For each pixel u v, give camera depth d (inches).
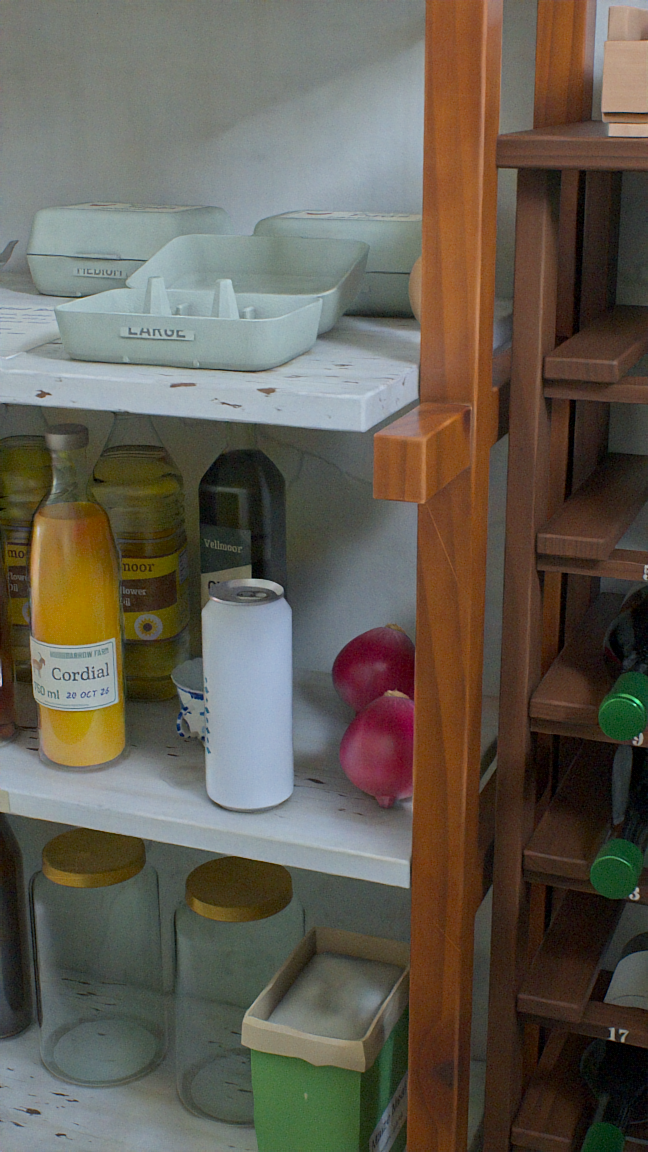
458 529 39.61
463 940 43.43
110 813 46.23
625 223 48.40
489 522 52.94
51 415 57.88
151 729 51.59
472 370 38.25
